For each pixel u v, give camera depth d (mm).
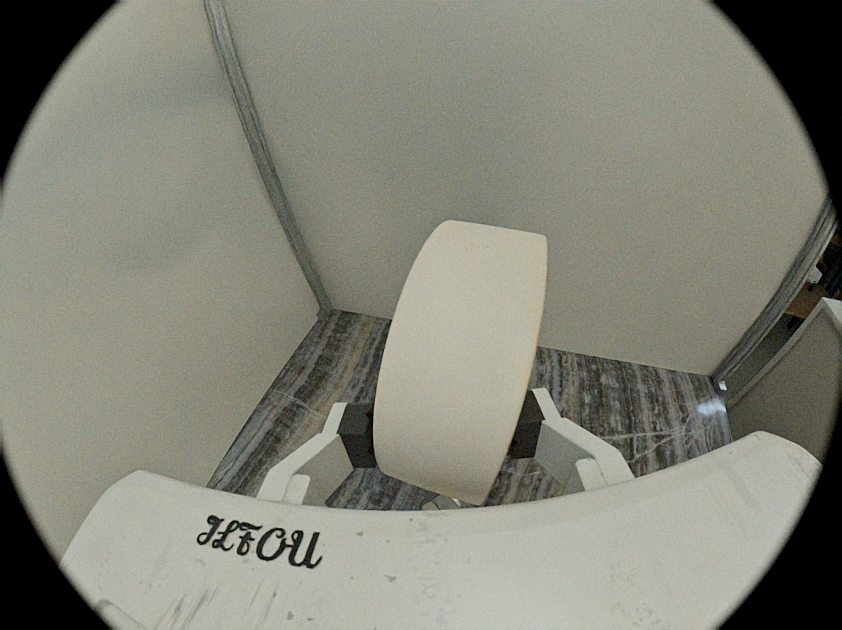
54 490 152
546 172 296
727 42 103
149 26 163
